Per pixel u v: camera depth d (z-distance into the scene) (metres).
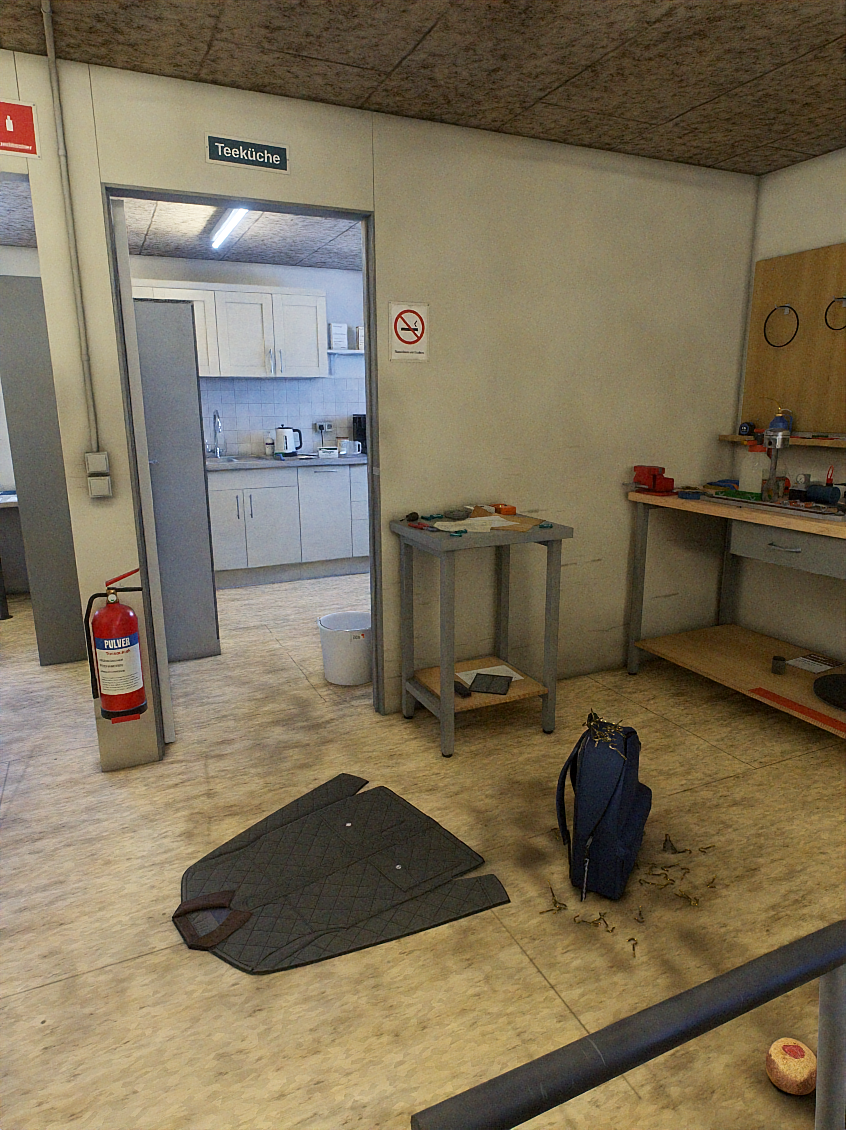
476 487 3.005
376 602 2.962
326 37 2.006
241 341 5.024
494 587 3.147
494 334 2.894
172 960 1.718
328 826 2.241
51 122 2.137
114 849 2.147
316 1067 1.439
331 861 2.068
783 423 3.221
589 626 3.422
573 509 3.240
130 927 1.827
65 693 3.304
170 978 1.664
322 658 3.726
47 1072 1.433
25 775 2.578
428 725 2.948
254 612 4.550
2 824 2.279
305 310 5.165
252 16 1.894
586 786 1.873
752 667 3.068
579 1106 1.355
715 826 2.236
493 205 2.778
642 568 3.342
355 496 5.347
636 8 1.871
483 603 3.140
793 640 3.381
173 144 2.282
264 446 5.553
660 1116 1.335
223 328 4.949
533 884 1.976
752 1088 1.387
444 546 2.452
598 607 3.421
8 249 4.615
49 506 3.514
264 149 2.394
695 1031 0.505
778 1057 1.380
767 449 3.183
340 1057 1.460
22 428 3.397
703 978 1.651
